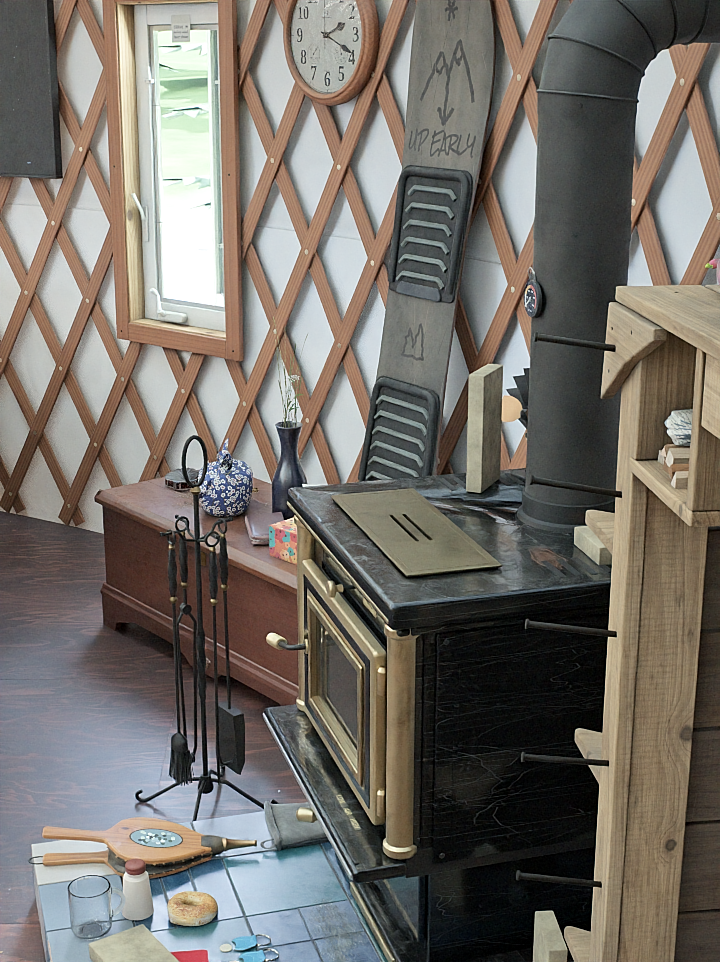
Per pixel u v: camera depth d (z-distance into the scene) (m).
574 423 2.494
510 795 2.382
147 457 5.148
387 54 3.927
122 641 4.390
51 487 5.473
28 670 4.182
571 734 2.384
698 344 1.519
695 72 2.968
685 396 1.758
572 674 2.352
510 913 2.589
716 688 1.950
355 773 2.470
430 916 2.541
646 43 2.339
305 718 2.864
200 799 3.346
